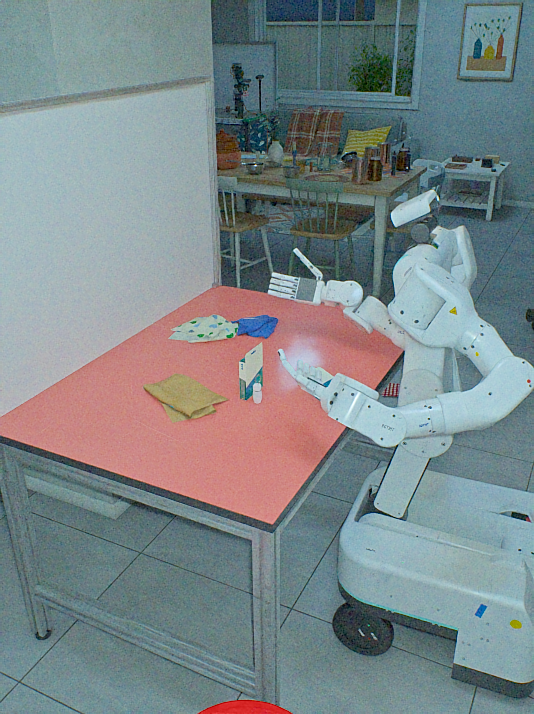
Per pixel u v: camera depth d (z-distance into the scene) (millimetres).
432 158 7175
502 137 6796
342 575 2018
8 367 1872
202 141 2511
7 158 1734
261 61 6591
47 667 2062
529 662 1843
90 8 2056
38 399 1967
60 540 2564
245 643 2135
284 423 1840
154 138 2255
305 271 5132
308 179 4662
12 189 1767
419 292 1523
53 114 1844
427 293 1515
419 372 1781
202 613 2244
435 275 1524
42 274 1920
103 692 1984
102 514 2692
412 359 1817
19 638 2159
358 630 2054
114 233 2165
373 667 2053
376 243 4556
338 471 2939
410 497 2014
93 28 2083
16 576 2400
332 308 2563
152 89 2166
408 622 1946
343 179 4656
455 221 6501
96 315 2162
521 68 6487
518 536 2015
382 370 2111
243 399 1953
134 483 1631
